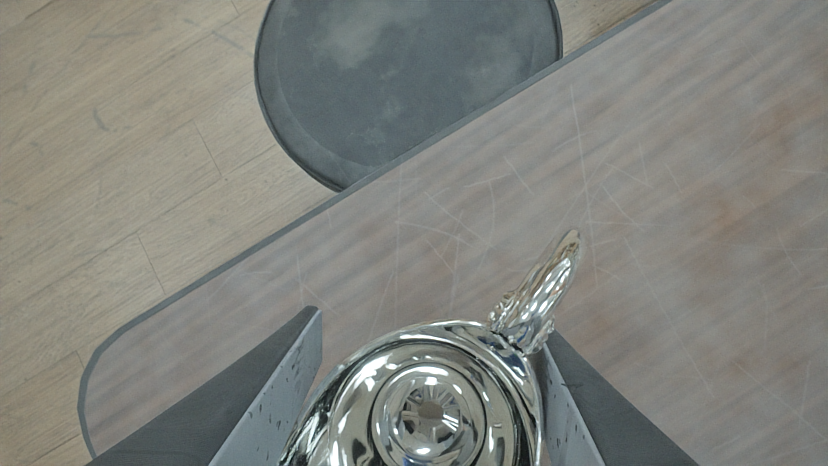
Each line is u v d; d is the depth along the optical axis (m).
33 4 1.126
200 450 0.075
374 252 0.214
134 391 0.217
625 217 0.205
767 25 0.210
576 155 0.211
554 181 0.210
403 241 0.214
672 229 0.202
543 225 0.208
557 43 0.515
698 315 0.196
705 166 0.204
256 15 1.055
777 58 0.208
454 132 0.218
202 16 1.070
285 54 0.536
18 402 0.986
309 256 0.217
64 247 1.026
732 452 0.187
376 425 0.170
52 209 1.042
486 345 0.116
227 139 1.020
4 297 1.024
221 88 1.039
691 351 0.194
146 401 0.216
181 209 1.008
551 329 0.092
